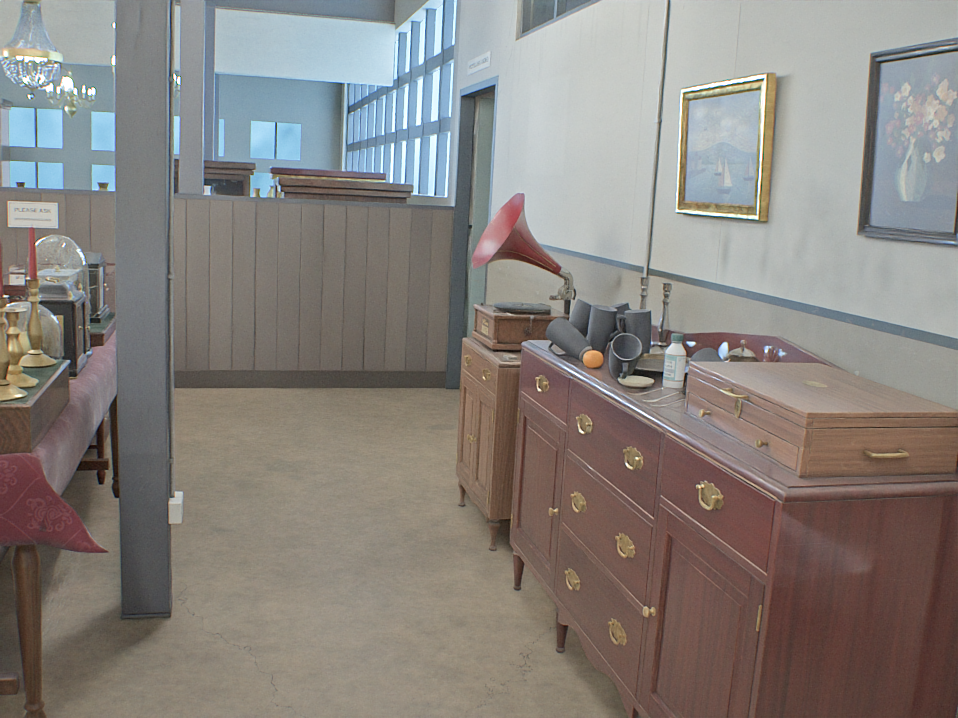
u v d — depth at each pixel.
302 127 14.405
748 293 2.841
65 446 2.465
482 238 4.106
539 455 3.132
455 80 7.050
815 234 2.513
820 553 1.784
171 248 2.934
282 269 6.408
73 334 2.982
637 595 2.358
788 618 1.794
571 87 4.342
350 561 3.626
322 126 14.477
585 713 2.643
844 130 2.390
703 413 2.158
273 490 4.400
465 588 3.440
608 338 3.076
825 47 2.465
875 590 1.835
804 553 1.775
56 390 2.498
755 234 2.806
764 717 1.825
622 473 2.456
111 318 3.921
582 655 2.981
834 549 1.791
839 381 2.121
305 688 2.692
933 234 2.059
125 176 2.798
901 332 2.180
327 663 2.842
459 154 6.523
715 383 2.144
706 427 2.174
